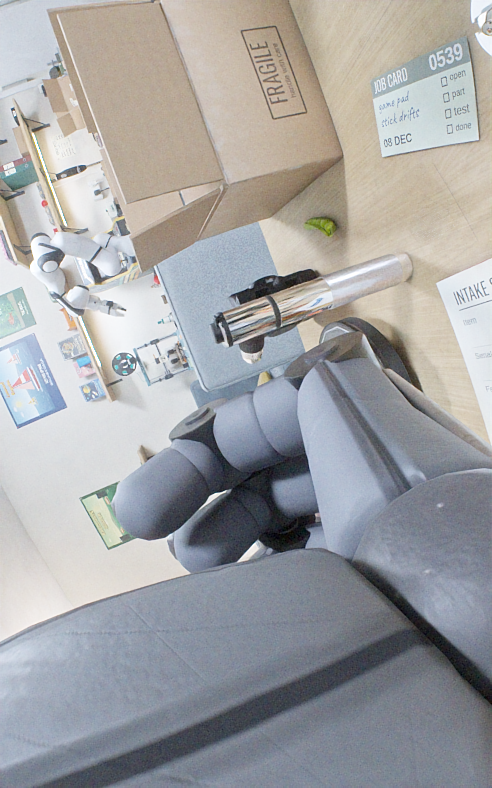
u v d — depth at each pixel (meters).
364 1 0.189
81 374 2.518
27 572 2.382
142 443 2.732
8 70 2.872
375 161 0.261
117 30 0.220
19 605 2.120
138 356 2.426
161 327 2.661
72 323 2.380
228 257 0.988
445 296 0.245
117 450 2.698
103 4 0.220
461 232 0.217
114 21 0.218
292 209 0.427
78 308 1.937
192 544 0.056
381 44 0.198
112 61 0.224
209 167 0.266
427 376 0.316
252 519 0.060
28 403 2.518
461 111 0.174
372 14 0.190
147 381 2.458
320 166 0.302
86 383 2.534
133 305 2.599
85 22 0.210
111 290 2.554
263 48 0.255
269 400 0.051
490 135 0.167
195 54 0.245
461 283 0.226
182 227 0.334
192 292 0.997
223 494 0.062
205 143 0.261
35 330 2.473
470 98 0.165
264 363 1.077
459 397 0.285
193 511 0.054
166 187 0.256
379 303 0.342
